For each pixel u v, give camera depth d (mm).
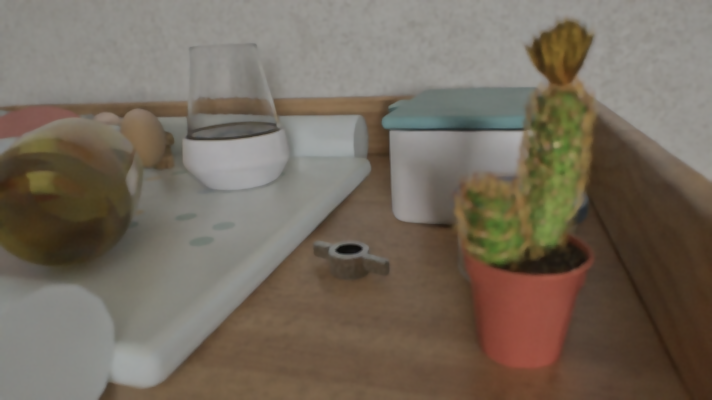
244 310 266
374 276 296
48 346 173
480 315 210
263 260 289
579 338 225
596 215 373
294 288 287
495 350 209
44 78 778
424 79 596
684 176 210
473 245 187
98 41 724
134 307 232
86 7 710
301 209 359
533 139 202
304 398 197
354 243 308
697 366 176
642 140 281
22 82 795
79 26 725
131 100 740
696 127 525
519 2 537
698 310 178
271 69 654
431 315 251
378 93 620
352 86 627
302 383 205
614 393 189
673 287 204
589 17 522
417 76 598
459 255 289
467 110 360
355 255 291
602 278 278
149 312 227
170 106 687
